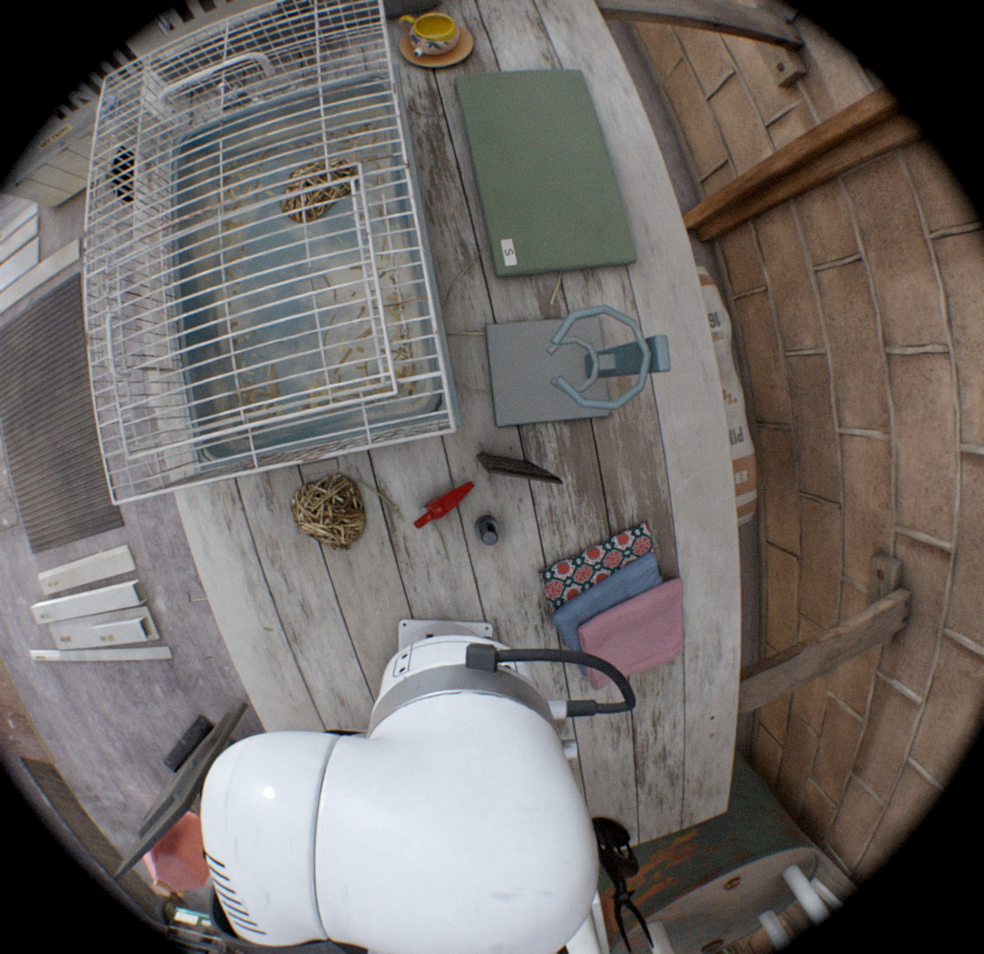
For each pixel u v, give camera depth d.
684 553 0.682
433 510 0.607
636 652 0.692
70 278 1.234
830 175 0.726
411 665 0.208
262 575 0.647
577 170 0.568
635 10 0.572
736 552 0.689
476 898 0.085
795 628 1.343
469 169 0.581
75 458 1.339
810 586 1.242
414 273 0.541
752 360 1.354
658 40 1.100
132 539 1.402
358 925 0.085
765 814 0.796
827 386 1.025
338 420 0.615
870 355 0.838
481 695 0.160
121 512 1.385
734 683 0.730
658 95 1.280
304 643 0.667
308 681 0.677
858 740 0.967
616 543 0.657
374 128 0.557
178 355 0.513
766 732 1.543
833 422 1.032
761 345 1.282
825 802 1.097
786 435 1.265
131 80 0.757
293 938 0.087
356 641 0.671
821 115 0.678
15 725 1.480
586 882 0.094
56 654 1.434
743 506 1.258
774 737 1.490
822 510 1.145
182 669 1.485
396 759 0.123
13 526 1.350
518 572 0.670
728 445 0.662
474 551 0.661
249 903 0.086
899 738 0.793
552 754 0.138
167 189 0.475
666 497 0.668
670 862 0.757
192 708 1.512
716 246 1.349
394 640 0.674
